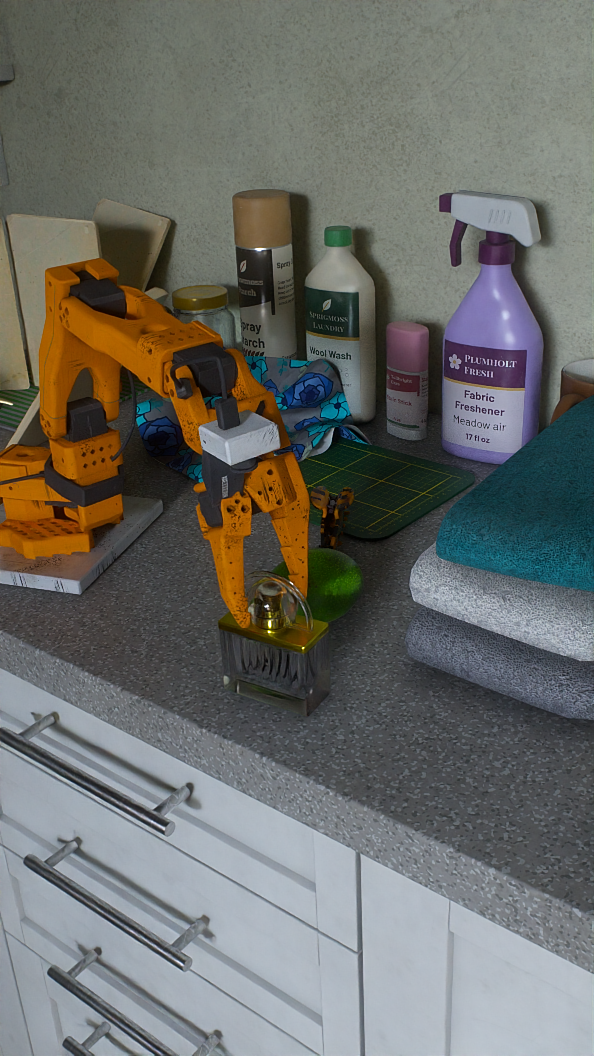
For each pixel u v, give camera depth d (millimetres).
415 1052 766
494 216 976
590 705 669
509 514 693
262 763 676
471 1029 727
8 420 1228
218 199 1303
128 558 922
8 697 961
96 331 733
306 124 1181
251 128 1230
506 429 1044
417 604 834
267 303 1172
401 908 710
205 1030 976
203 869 851
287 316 1189
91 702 778
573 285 1060
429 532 943
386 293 1203
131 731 759
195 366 678
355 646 784
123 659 782
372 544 927
